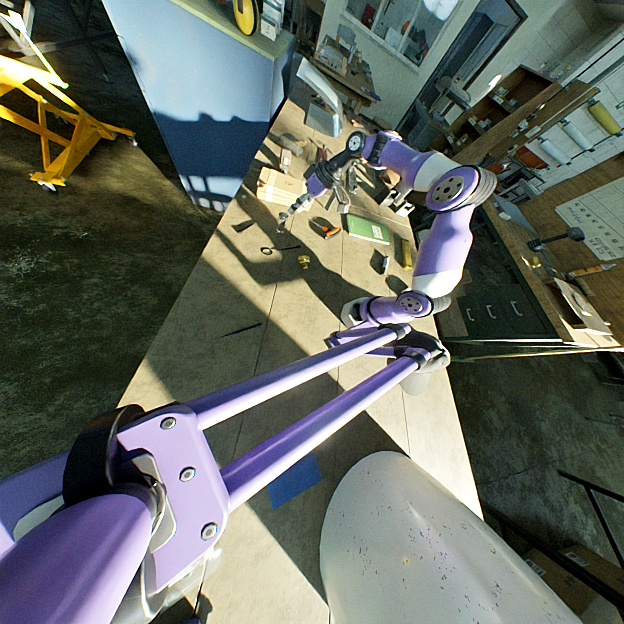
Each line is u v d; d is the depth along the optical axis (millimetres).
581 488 1555
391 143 271
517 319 1085
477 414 1489
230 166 1058
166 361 313
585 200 1362
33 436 669
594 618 893
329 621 255
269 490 271
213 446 289
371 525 251
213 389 320
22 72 802
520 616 165
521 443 1528
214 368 334
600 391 2450
